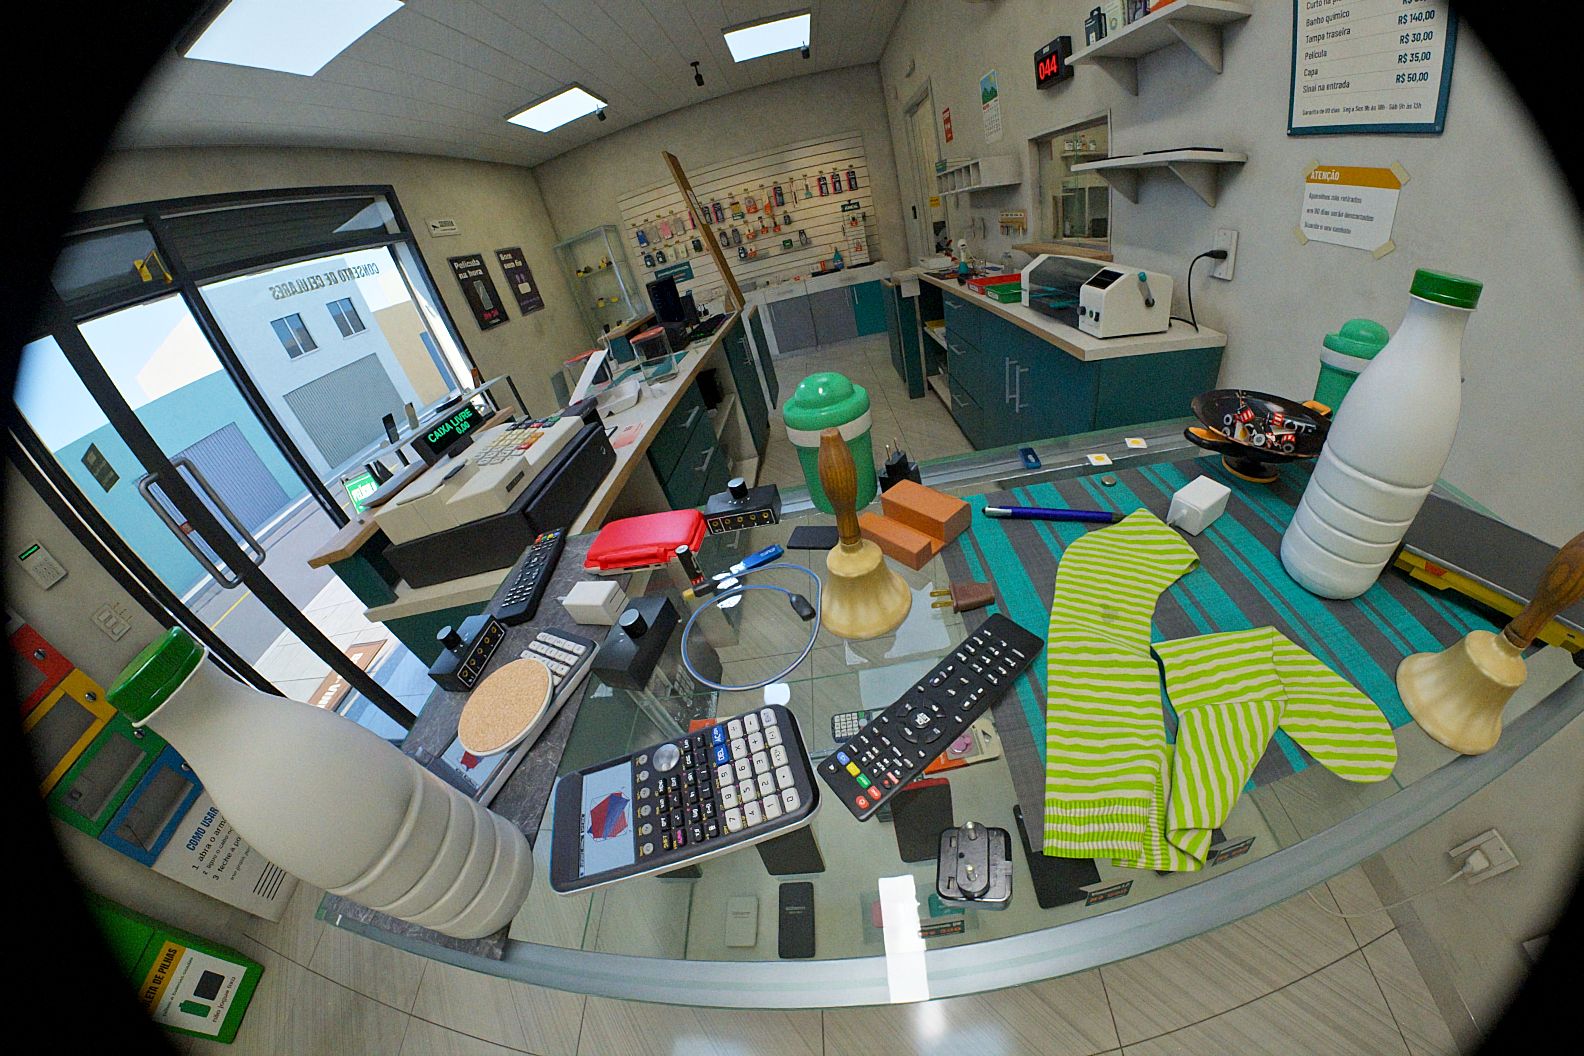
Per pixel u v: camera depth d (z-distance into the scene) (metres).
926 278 2.260
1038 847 0.207
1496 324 0.322
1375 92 0.352
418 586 0.722
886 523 0.422
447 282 2.562
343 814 0.135
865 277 4.187
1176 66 0.721
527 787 0.291
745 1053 0.687
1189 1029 0.541
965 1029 0.664
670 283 2.131
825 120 3.553
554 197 3.768
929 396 3.113
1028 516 0.414
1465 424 0.408
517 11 1.287
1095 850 0.191
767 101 3.416
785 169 3.819
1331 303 0.608
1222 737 0.208
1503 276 0.290
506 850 0.219
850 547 0.335
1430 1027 0.331
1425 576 0.227
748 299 4.273
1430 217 0.366
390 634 2.211
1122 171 1.026
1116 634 0.296
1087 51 0.813
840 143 3.682
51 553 0.537
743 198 3.971
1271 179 0.634
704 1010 0.765
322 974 0.774
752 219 4.106
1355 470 0.213
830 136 3.638
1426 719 0.168
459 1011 0.748
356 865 0.136
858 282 4.216
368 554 0.723
